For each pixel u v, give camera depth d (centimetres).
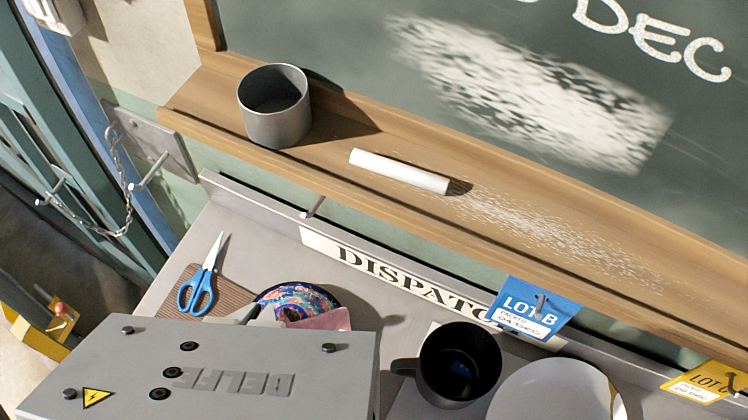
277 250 76.5
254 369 18.8
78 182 89.5
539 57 32.9
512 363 67.8
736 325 36.8
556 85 34.0
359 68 42.0
